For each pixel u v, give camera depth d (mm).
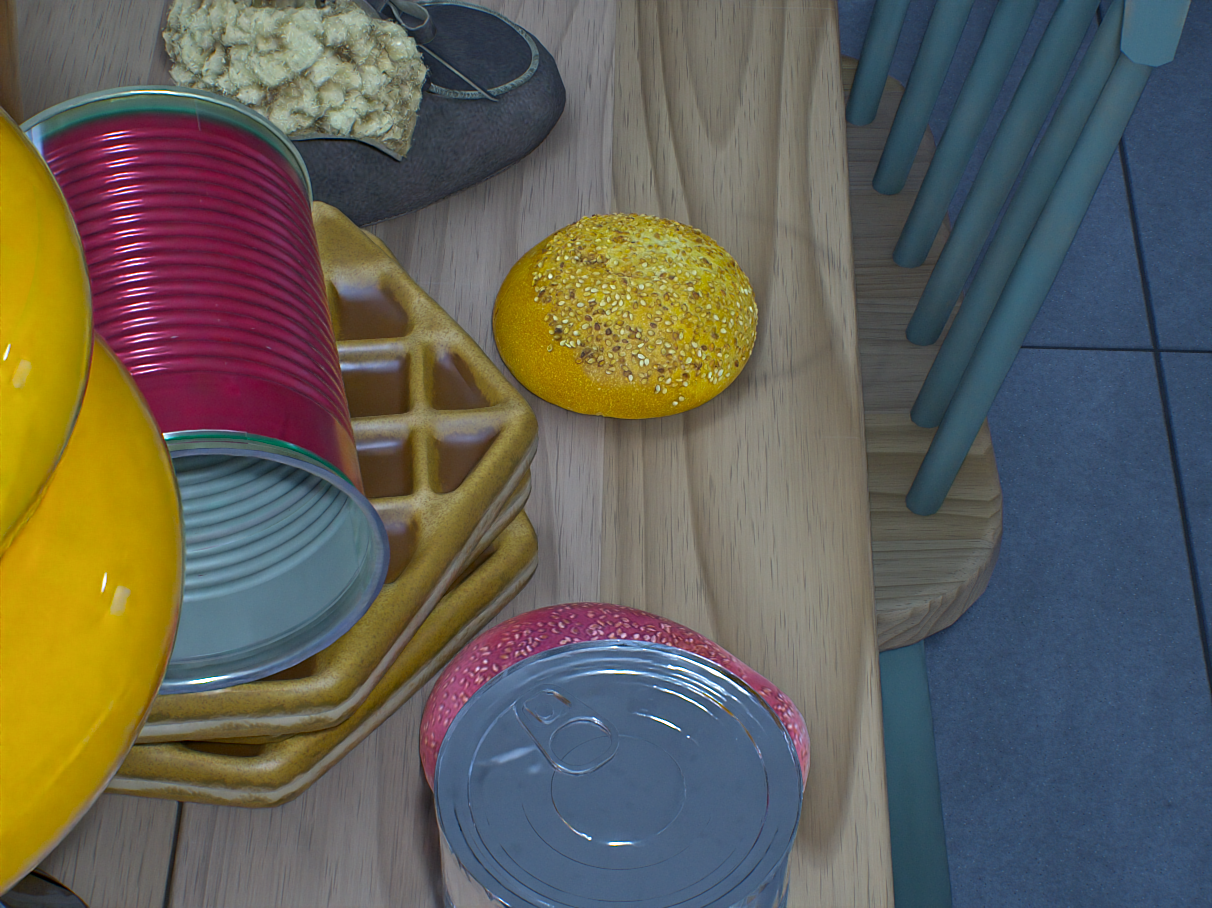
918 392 1234
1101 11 2169
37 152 493
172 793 698
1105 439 1845
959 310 1175
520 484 737
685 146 884
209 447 597
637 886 558
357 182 835
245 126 672
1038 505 1803
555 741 583
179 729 668
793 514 775
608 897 556
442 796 571
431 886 686
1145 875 1602
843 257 849
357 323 754
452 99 839
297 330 638
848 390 809
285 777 693
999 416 1858
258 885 686
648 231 802
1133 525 1792
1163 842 1619
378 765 712
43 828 473
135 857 691
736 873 560
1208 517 1798
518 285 800
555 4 934
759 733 585
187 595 673
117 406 519
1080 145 1012
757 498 779
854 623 748
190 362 612
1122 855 1612
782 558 763
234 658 662
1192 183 2027
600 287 786
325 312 662
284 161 680
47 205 477
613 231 802
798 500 779
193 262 632
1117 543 1781
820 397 807
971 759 1658
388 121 801
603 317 782
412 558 695
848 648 742
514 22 927
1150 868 1606
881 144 1352
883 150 1320
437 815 566
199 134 661
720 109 897
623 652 599
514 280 804
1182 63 2125
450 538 696
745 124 892
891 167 1317
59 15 925
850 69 1392
